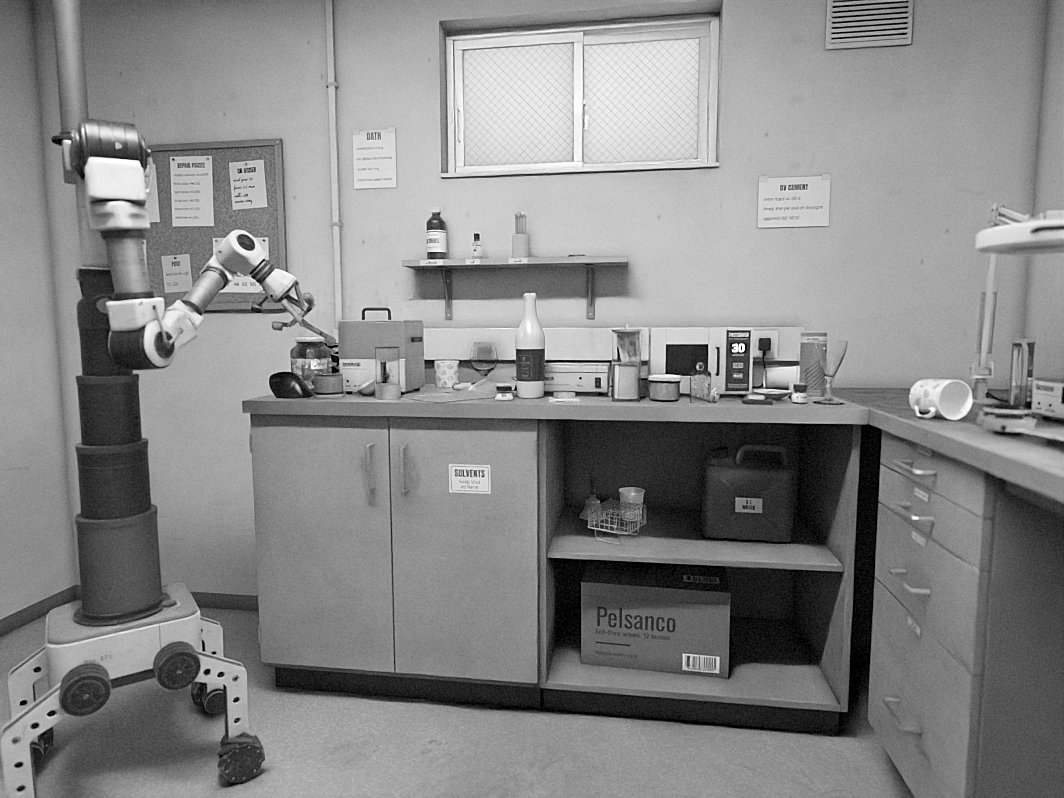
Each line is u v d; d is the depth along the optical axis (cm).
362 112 226.4
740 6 205.1
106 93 240.0
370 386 188.2
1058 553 108.8
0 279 229.8
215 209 236.7
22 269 238.1
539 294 223.4
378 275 231.2
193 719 181.8
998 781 113.8
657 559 173.8
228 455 246.9
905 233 204.4
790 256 210.1
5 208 231.3
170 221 239.8
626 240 217.3
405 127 224.7
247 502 247.6
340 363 193.7
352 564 182.8
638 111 225.4
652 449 218.6
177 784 155.9
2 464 231.3
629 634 185.4
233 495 248.2
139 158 130.7
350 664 185.9
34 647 223.4
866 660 212.5
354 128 227.4
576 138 225.5
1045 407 135.0
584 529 197.7
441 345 225.4
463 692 189.1
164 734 175.2
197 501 250.7
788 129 206.5
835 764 162.1
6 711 186.0
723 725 178.1
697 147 223.3
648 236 216.1
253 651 220.0
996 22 195.0
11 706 156.3
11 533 235.0
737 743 170.4
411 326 195.7
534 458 172.1
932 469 128.3
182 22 233.0
